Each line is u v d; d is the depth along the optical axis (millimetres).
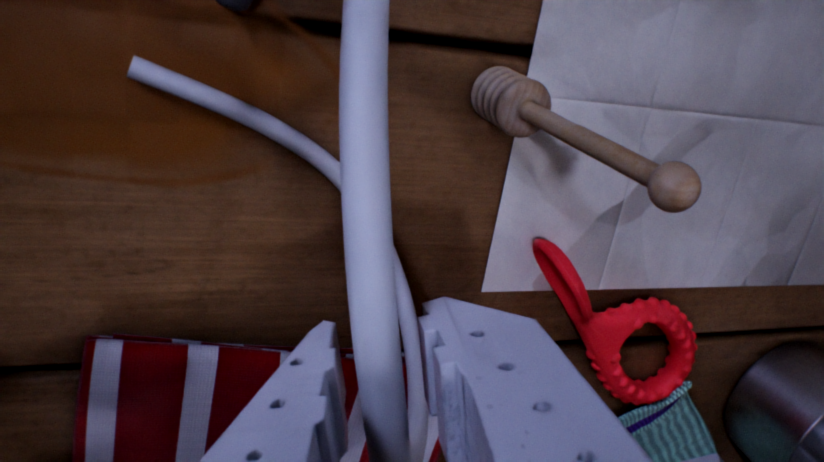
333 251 257
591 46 254
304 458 77
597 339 298
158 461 262
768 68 286
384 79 94
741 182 309
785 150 309
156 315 245
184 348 244
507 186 269
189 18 206
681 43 267
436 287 280
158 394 247
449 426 97
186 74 213
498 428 78
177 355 243
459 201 266
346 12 97
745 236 324
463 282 283
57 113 205
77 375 247
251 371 254
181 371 245
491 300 292
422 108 244
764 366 361
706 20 266
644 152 283
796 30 282
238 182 234
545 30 246
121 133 214
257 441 81
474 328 100
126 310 241
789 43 284
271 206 242
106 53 203
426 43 243
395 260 252
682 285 324
